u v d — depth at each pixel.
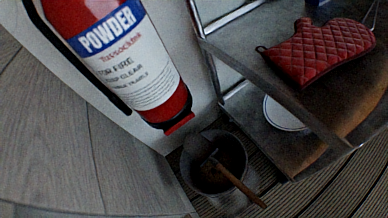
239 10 0.457
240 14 0.467
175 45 0.462
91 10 0.172
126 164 0.398
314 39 0.292
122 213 0.250
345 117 0.215
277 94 0.273
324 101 0.243
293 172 0.474
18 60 0.214
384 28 0.278
